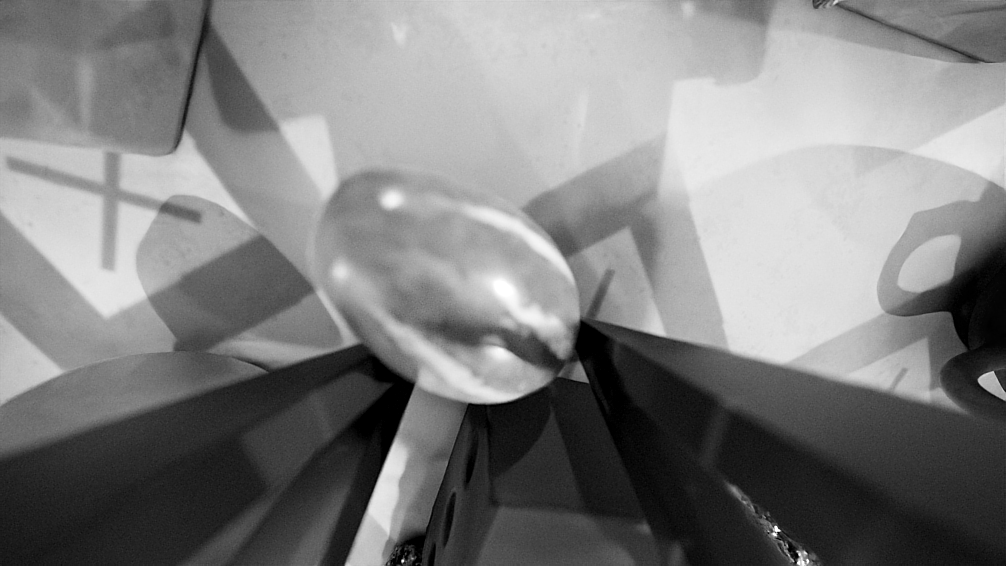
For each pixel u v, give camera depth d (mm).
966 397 95
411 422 111
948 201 112
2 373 91
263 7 76
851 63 95
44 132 56
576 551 64
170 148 78
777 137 98
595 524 63
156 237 86
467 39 82
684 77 91
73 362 93
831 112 98
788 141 99
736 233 106
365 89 83
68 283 87
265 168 85
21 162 79
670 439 58
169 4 66
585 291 105
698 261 107
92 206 83
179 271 89
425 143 88
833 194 106
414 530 124
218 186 85
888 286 118
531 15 82
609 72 88
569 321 58
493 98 87
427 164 89
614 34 86
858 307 119
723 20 88
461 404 111
